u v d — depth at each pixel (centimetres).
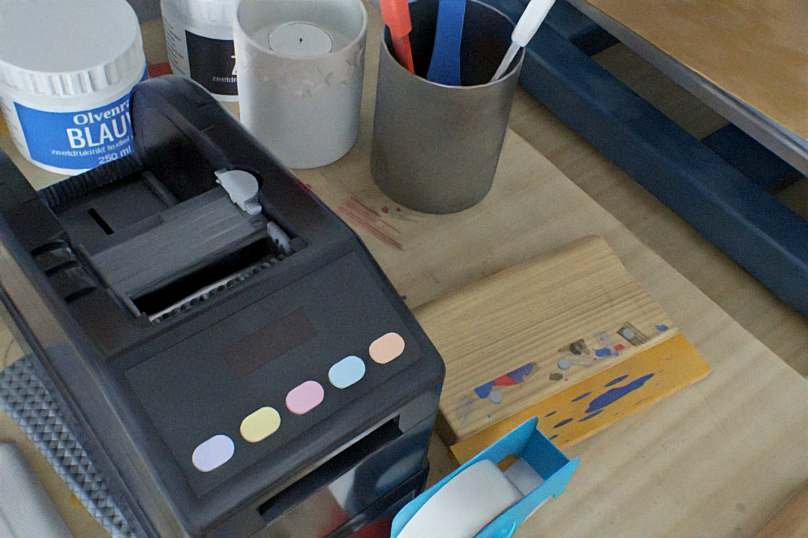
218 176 38.8
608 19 67.6
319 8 58.6
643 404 49.6
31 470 45.2
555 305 52.2
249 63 54.2
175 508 30.4
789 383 53.1
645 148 69.5
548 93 75.4
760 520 47.6
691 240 70.4
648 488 48.0
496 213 59.3
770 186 69.0
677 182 68.4
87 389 35.2
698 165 68.3
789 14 67.5
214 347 32.6
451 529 38.6
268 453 31.6
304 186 37.9
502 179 61.3
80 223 47.0
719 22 66.3
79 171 57.2
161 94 42.0
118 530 43.8
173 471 30.5
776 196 74.3
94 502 44.5
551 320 51.4
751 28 66.1
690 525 47.0
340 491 36.0
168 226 37.1
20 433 46.6
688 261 69.0
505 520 39.9
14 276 37.9
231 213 37.8
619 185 73.4
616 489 47.8
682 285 56.9
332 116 56.5
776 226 65.1
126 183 49.8
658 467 48.9
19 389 47.9
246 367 32.6
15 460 45.5
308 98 54.6
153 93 43.1
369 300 34.9
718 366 53.4
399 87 52.1
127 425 31.1
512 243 57.8
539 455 45.4
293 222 36.3
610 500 47.4
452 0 54.9
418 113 52.4
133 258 35.9
